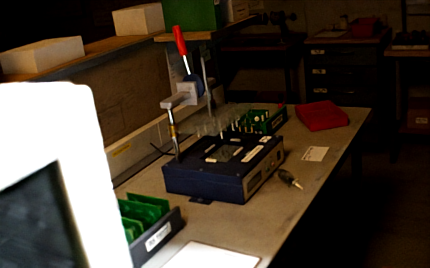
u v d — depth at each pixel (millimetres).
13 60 1546
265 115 1928
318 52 3559
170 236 1284
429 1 3501
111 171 1708
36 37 6054
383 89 3514
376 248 2506
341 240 2357
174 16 1910
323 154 1679
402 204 2887
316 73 3633
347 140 1770
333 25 3863
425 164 3348
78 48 1665
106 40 2035
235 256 1167
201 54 2255
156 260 1201
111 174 1709
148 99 1929
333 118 1890
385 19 3653
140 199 1349
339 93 3596
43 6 5751
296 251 2298
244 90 4521
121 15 2054
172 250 1237
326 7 3964
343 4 3877
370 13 3787
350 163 3559
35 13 5895
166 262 1182
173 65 2062
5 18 5974
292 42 3839
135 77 1847
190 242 1255
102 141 1709
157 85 1975
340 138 1798
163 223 1252
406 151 3607
